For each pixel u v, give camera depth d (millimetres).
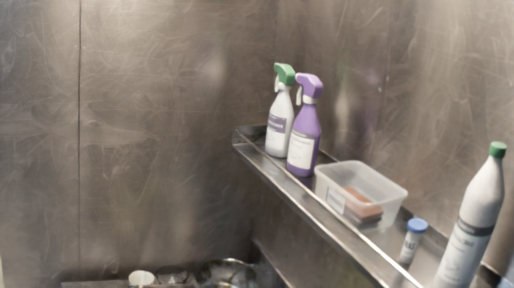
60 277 1518
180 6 1423
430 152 762
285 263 1335
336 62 1141
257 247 1513
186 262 1585
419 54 815
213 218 1569
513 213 491
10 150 1415
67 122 1428
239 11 1454
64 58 1394
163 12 1418
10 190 1437
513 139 525
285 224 1368
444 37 734
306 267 1206
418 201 778
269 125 1260
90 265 1528
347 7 1086
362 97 1022
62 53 1391
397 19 887
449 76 720
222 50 1466
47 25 1370
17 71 1378
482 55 623
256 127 1359
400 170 855
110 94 1435
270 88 1517
